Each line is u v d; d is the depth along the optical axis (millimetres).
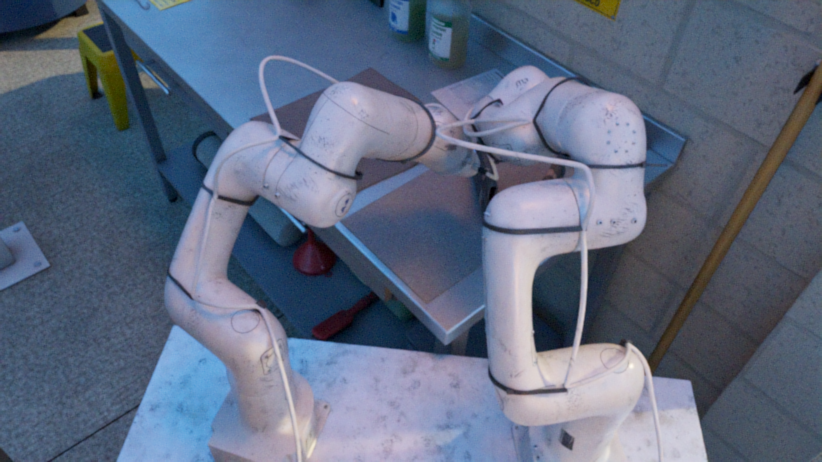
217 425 875
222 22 1553
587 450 810
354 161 707
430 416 973
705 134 1192
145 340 1988
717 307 1366
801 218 1124
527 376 688
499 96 858
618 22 1222
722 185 1215
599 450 817
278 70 1427
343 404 982
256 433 867
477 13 1503
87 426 1797
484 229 686
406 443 944
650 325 1553
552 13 1333
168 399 979
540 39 1392
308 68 864
